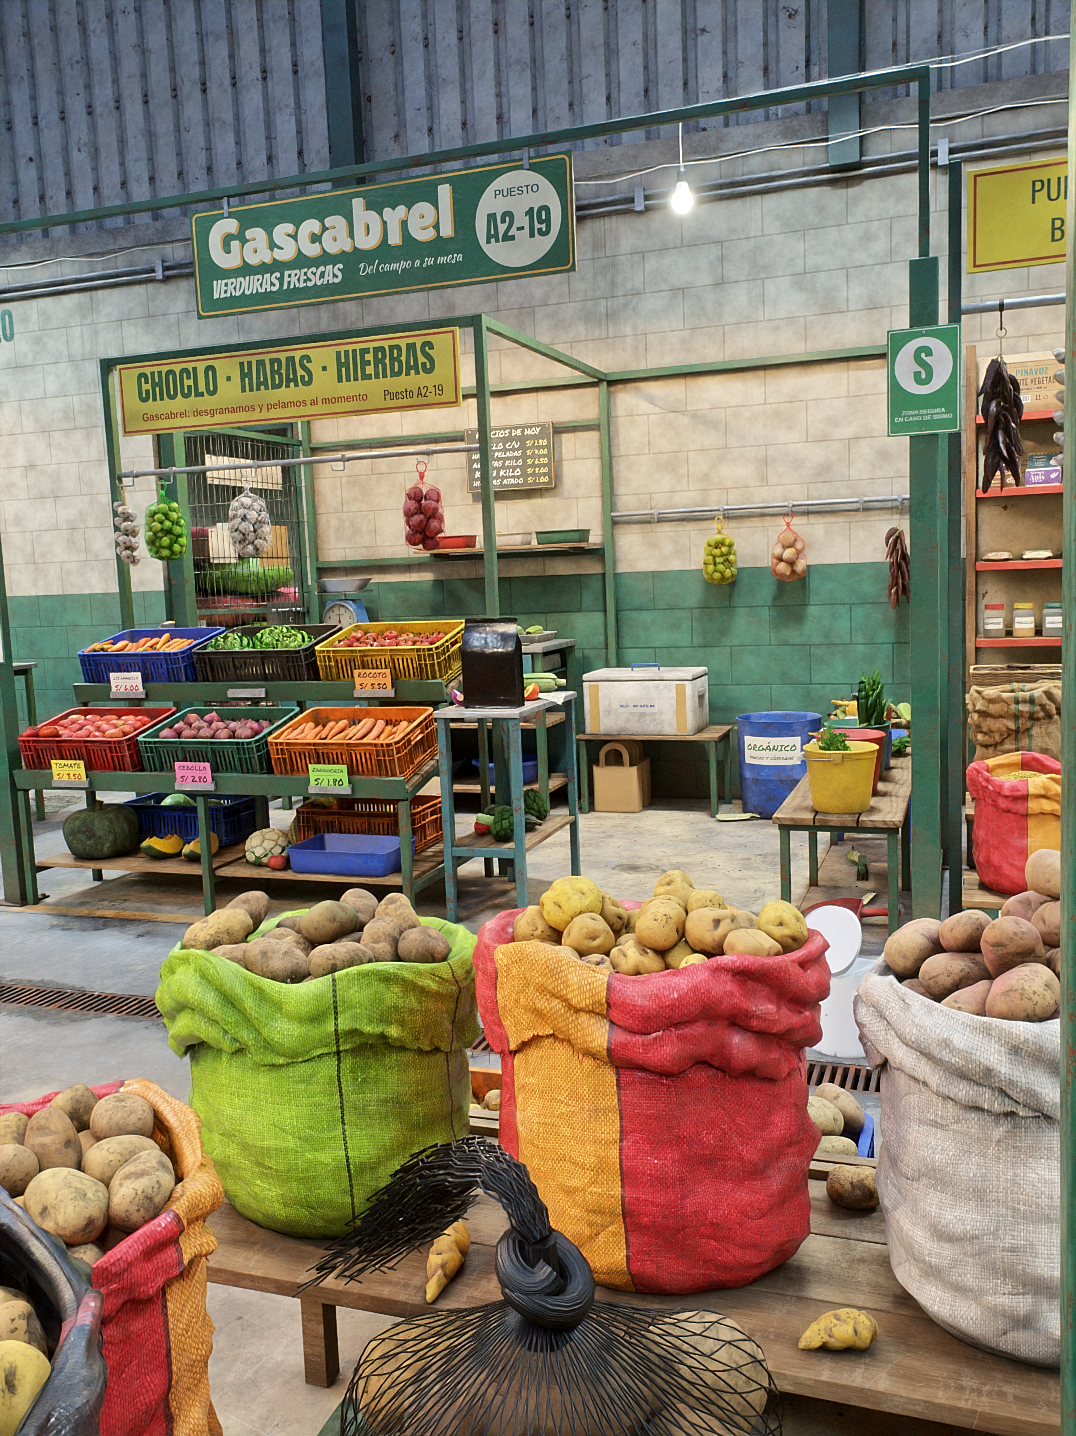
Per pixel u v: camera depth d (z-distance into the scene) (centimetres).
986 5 562.0
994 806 364.2
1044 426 561.1
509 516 657.7
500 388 644.4
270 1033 138.6
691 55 609.8
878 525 593.7
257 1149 143.0
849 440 593.4
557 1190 132.2
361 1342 198.9
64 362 742.7
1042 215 366.9
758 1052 124.7
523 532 629.9
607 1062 124.9
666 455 624.7
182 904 473.4
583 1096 128.4
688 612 630.8
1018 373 531.1
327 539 696.8
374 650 458.3
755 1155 128.9
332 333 491.7
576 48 628.6
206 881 452.5
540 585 656.5
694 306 610.8
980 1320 118.9
